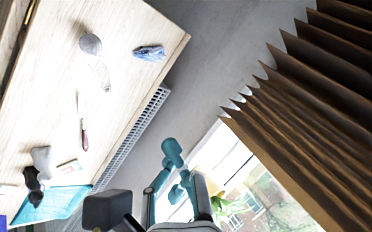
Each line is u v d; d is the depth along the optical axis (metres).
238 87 0.576
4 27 0.362
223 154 0.689
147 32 0.480
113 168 0.824
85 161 0.647
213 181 0.596
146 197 0.221
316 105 0.368
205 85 0.653
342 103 0.365
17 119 0.448
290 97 0.431
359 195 0.295
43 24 0.364
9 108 0.424
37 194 0.494
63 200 0.707
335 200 0.357
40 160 0.496
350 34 0.346
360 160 0.329
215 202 0.582
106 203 0.107
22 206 0.623
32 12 0.363
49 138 0.522
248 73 0.563
